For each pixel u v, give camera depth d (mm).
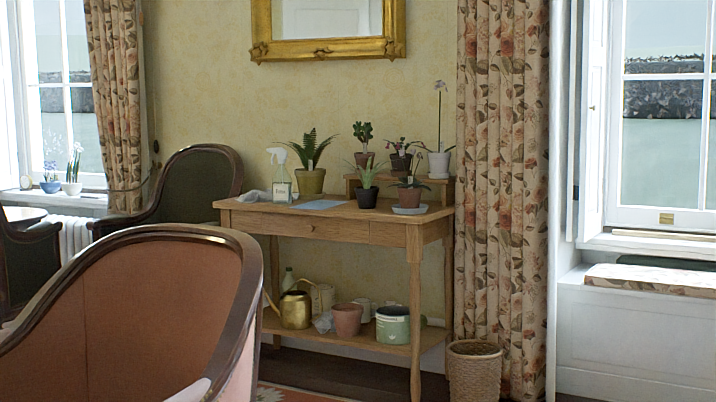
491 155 3192
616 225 3571
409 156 3435
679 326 3103
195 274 2028
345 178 3535
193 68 4088
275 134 3897
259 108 3923
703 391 3084
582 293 3274
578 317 3291
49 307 2039
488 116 3186
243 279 1786
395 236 3182
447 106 3449
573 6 3218
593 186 3408
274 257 3890
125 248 2109
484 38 3147
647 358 3178
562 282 3302
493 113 3165
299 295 3625
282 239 3957
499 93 3150
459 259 3351
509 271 3217
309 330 3514
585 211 3307
